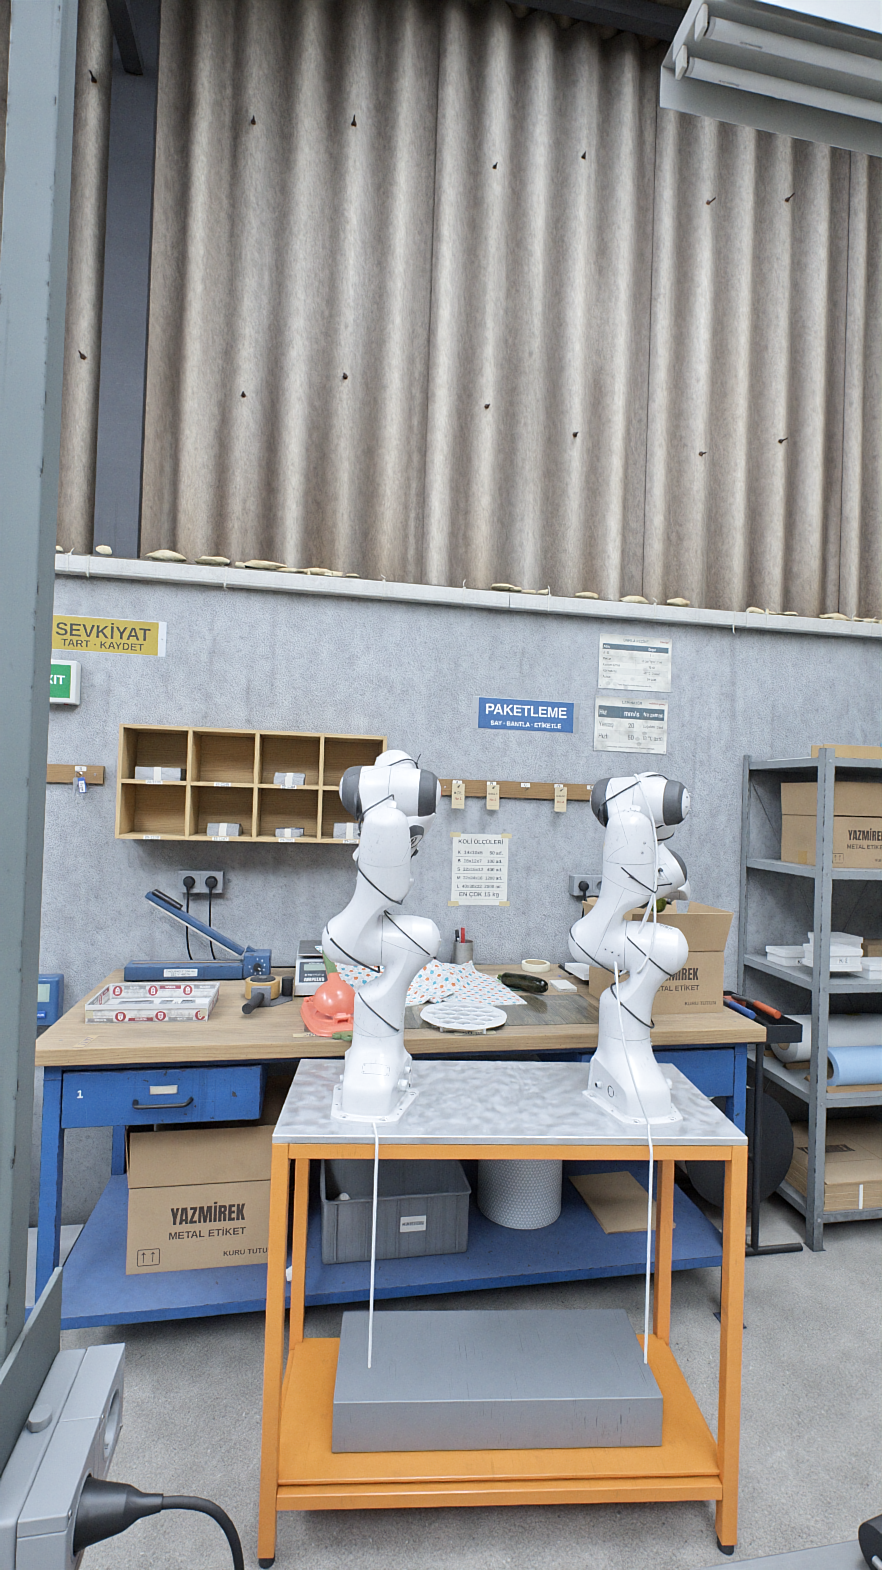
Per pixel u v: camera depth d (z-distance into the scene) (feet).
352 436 8.323
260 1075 5.635
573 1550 4.431
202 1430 5.176
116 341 7.706
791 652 9.170
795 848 8.464
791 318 9.492
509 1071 5.426
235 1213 6.027
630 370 9.055
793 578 9.476
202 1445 5.058
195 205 7.953
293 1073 7.980
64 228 1.735
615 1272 6.190
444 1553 4.389
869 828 8.050
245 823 7.887
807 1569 1.677
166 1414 5.299
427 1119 4.573
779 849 9.118
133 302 7.741
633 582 9.065
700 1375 5.825
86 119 7.772
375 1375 4.738
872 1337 6.309
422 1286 5.878
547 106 8.758
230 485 8.054
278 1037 5.655
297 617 8.023
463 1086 5.115
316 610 8.063
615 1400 4.621
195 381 7.947
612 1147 4.420
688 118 9.225
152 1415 5.286
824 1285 6.979
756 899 9.053
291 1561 4.314
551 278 8.879
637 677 8.767
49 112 1.660
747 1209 8.254
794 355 9.522
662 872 6.026
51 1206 5.358
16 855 1.635
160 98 7.955
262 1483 4.268
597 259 9.010
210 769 7.823
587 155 8.835
